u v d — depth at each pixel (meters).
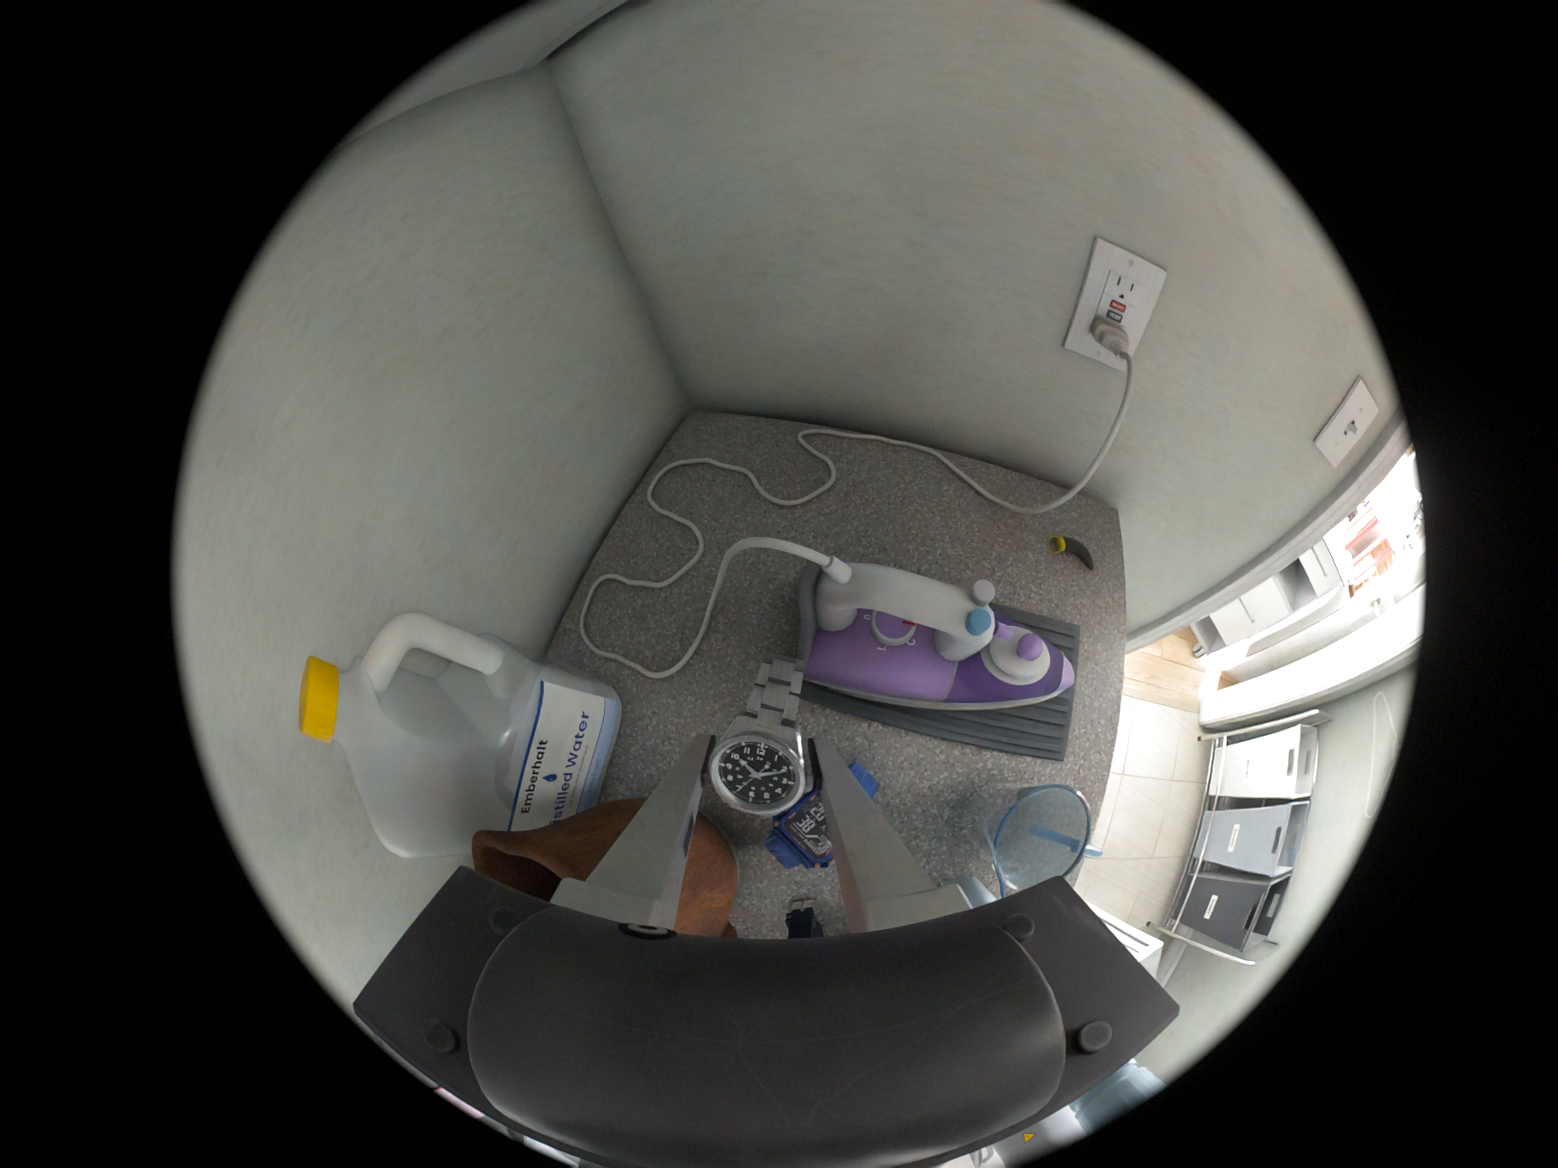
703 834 0.198
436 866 0.173
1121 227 0.099
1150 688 0.921
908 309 0.264
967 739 0.253
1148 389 0.199
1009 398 0.301
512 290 0.184
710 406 0.487
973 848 0.214
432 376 0.154
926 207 0.169
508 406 0.237
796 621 0.323
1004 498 0.347
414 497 0.174
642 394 0.399
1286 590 0.397
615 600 0.360
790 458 0.409
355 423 0.102
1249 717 0.513
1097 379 0.227
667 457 0.443
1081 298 0.171
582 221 0.201
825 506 0.372
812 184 0.177
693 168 0.172
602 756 0.269
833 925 0.201
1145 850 0.642
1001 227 0.158
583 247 0.222
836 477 0.387
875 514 0.360
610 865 0.062
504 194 0.112
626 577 0.370
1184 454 0.220
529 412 0.262
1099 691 0.247
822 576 0.209
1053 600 0.292
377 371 0.104
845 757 0.266
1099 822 0.768
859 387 0.372
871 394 0.375
